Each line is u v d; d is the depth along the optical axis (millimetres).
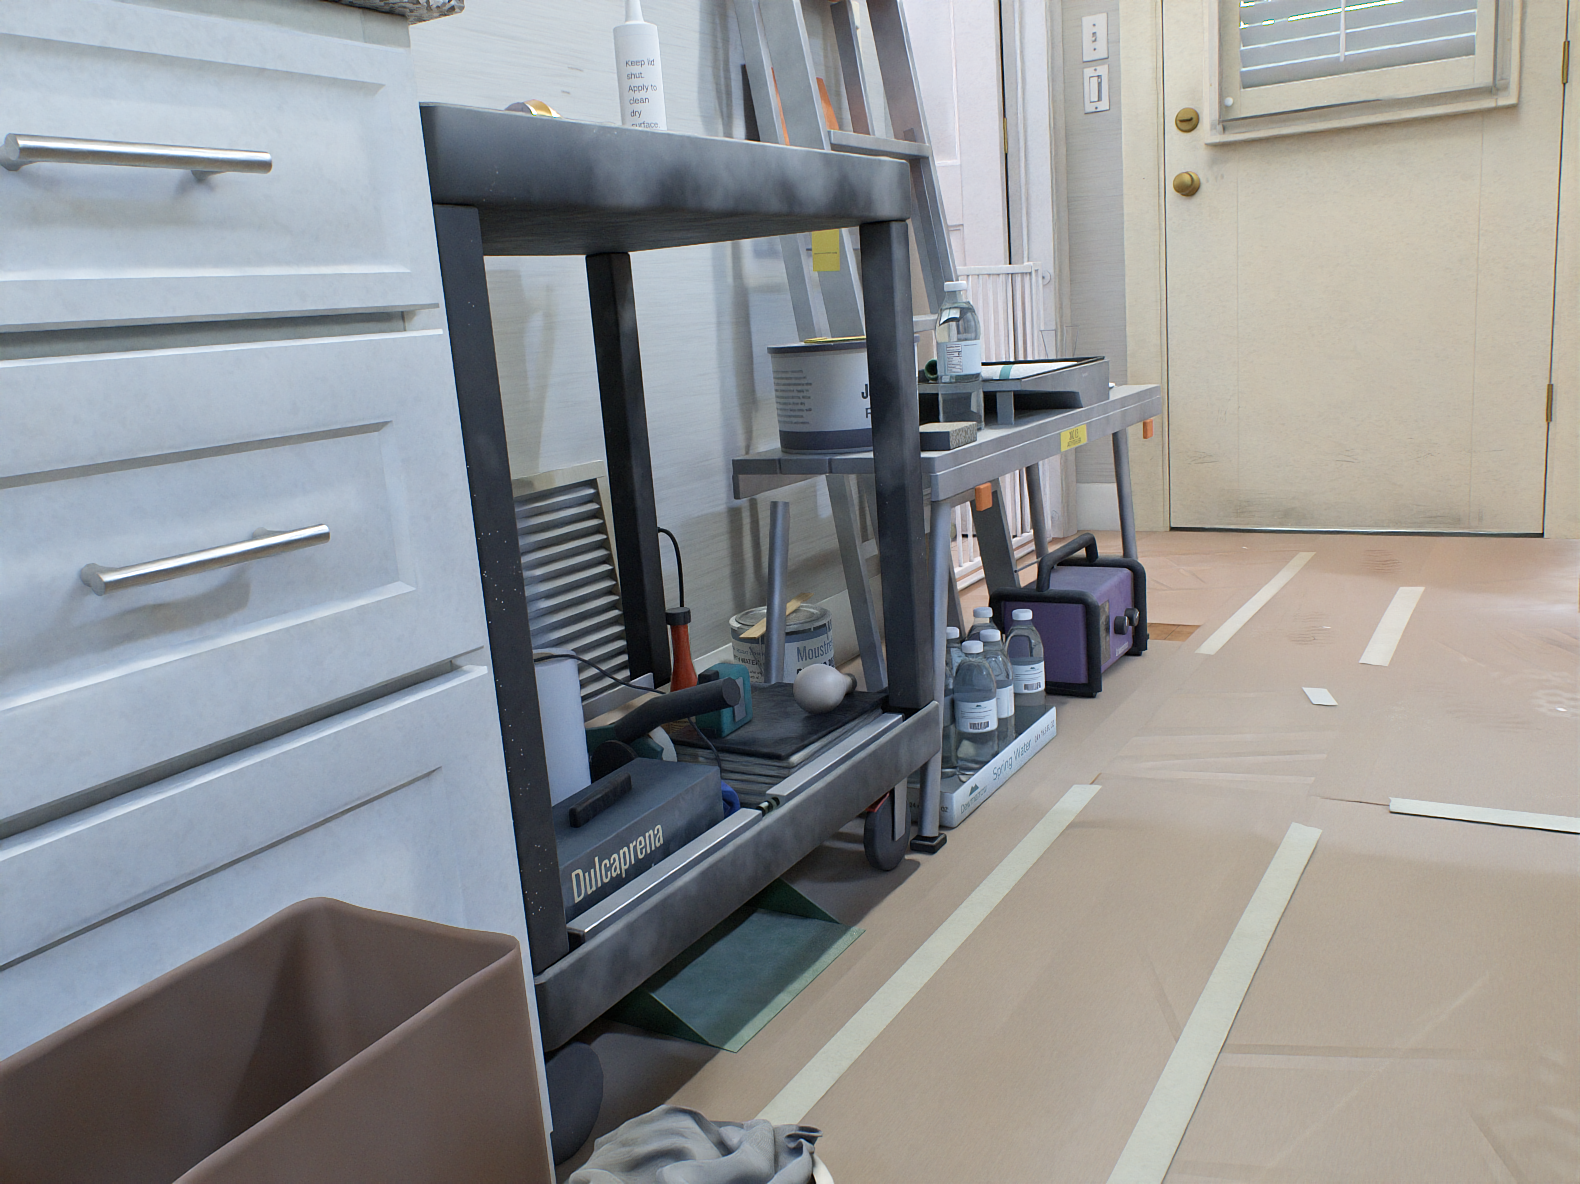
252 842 711
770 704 1615
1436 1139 1052
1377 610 2668
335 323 769
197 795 681
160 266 654
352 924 667
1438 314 3232
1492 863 1521
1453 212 3167
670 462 2095
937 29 3534
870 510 2188
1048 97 3466
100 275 625
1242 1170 1034
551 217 1079
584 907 1127
